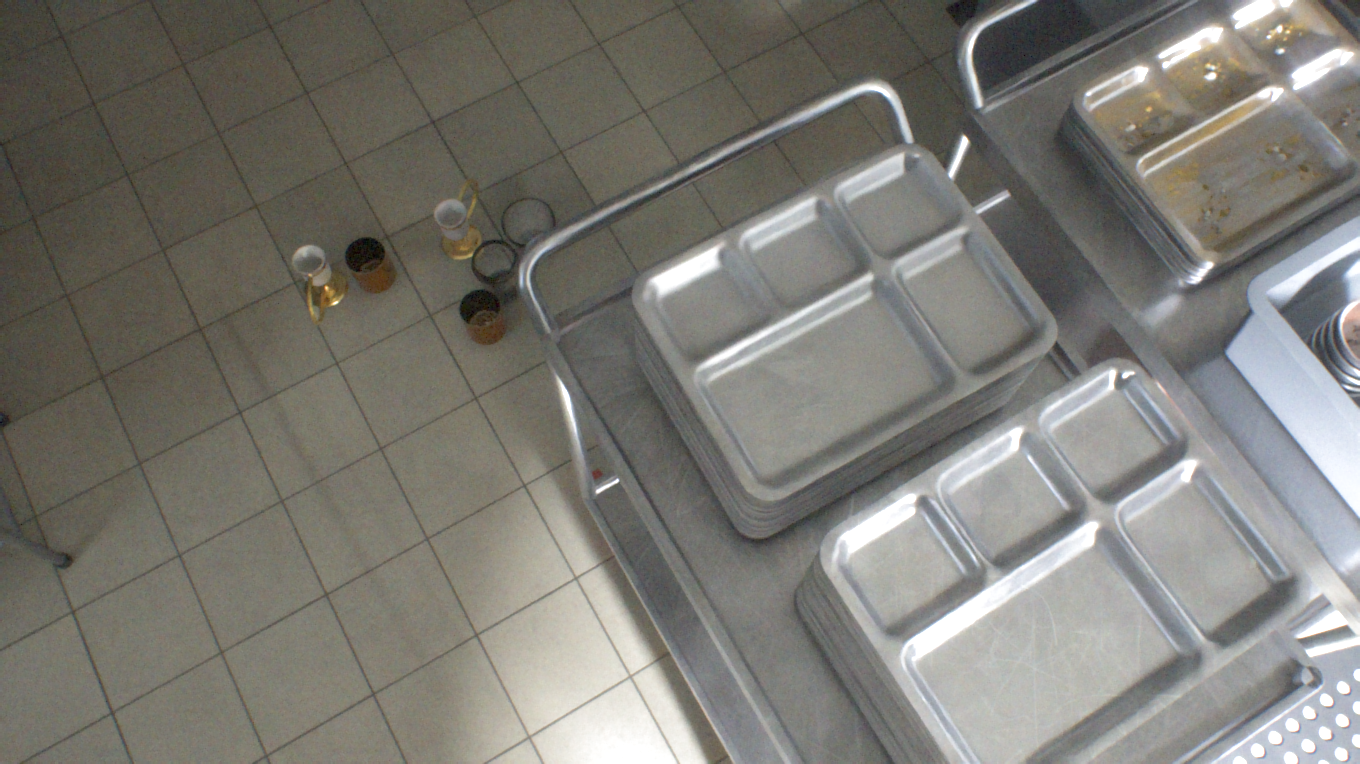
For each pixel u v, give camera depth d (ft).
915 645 3.229
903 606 3.311
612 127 8.021
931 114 8.089
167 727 6.514
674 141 7.978
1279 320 3.932
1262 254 4.541
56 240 7.630
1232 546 3.390
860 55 8.264
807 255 3.931
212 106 8.030
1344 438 3.961
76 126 7.954
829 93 4.443
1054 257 5.793
